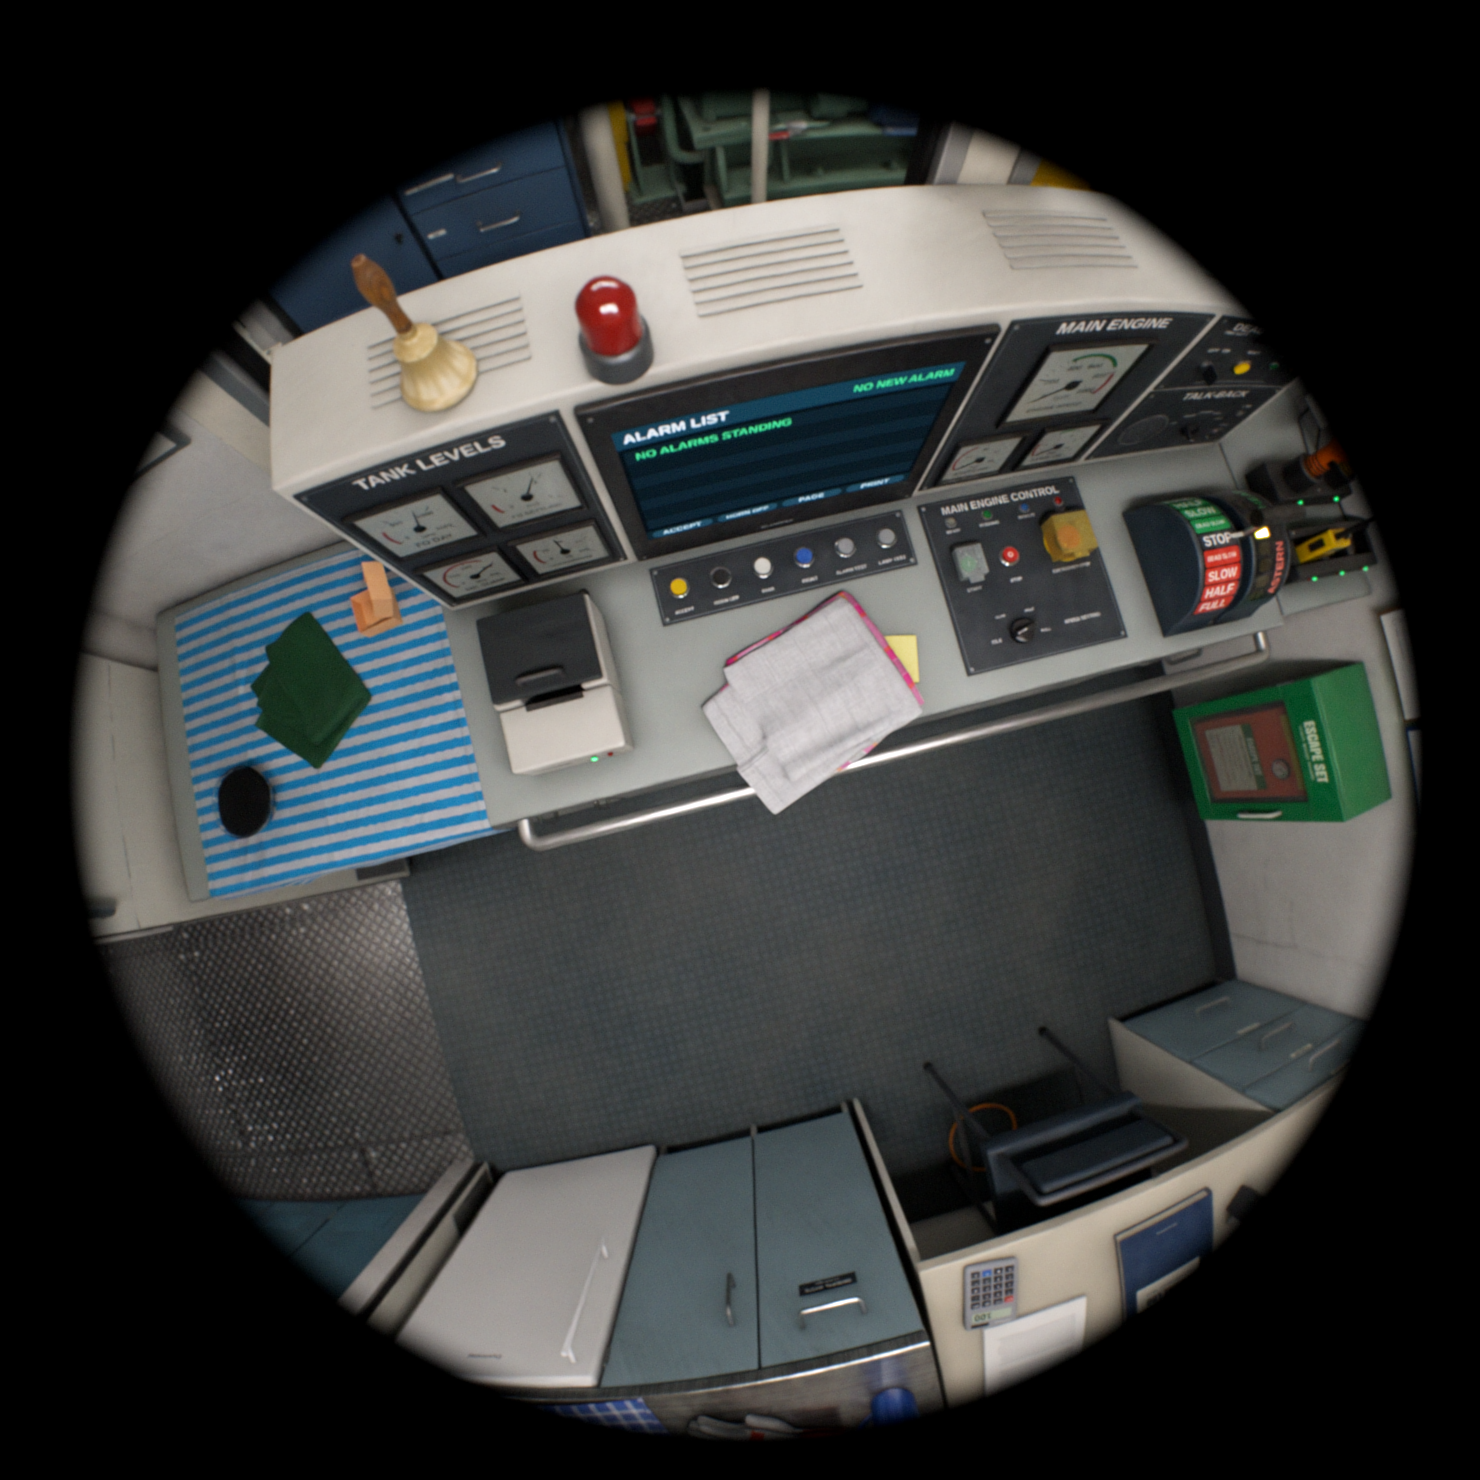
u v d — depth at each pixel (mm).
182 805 919
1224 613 913
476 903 1715
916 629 941
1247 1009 1426
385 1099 1675
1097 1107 1233
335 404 534
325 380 536
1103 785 1743
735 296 541
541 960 1704
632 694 933
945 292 543
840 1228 1127
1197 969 1704
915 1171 1663
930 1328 937
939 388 647
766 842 1729
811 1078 1683
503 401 533
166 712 930
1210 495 874
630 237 547
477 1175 1575
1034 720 939
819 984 1701
